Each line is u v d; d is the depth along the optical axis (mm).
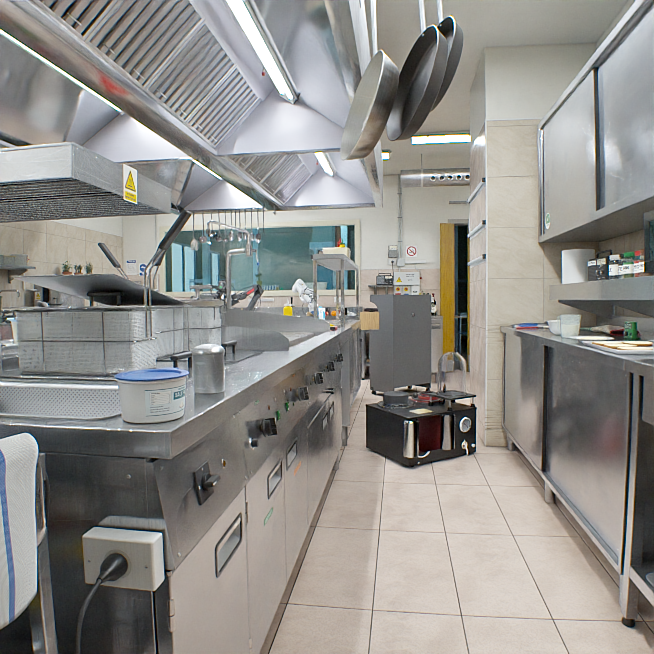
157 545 734
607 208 2316
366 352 7439
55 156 777
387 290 7349
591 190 2554
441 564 2007
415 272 7184
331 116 3270
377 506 2605
